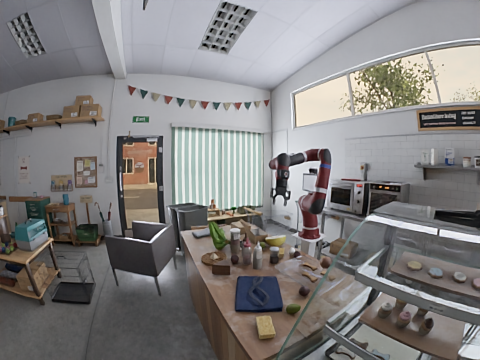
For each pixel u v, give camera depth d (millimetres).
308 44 2680
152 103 3397
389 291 347
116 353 808
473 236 173
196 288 1283
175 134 3651
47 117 2144
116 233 3213
